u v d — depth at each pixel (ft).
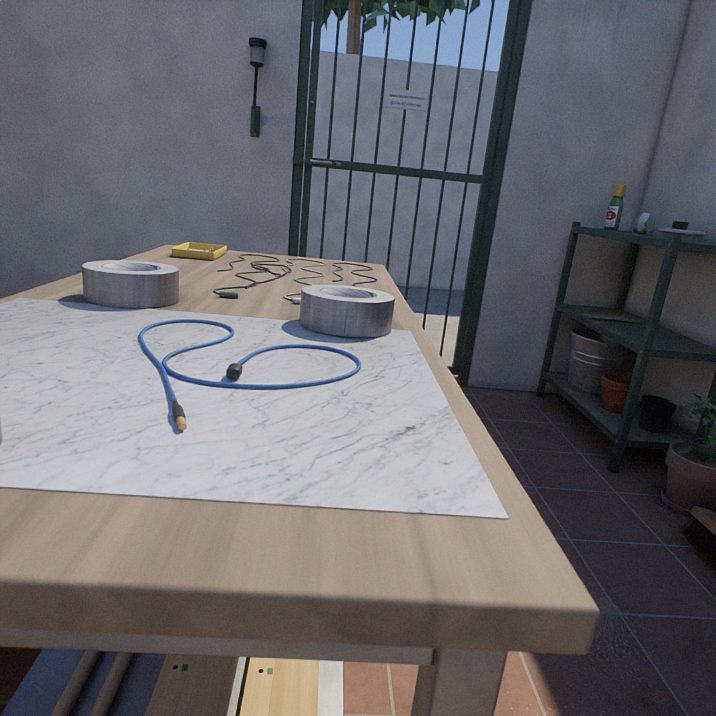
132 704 2.551
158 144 8.085
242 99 7.942
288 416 1.480
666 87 8.108
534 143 8.280
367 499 1.118
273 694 2.607
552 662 3.860
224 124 8.035
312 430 1.410
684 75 7.788
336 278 3.883
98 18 7.560
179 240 8.522
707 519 5.231
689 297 7.297
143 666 2.752
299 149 8.235
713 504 5.920
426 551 0.977
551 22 7.787
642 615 4.408
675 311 7.566
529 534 1.059
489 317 9.097
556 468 6.786
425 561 0.949
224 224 8.474
